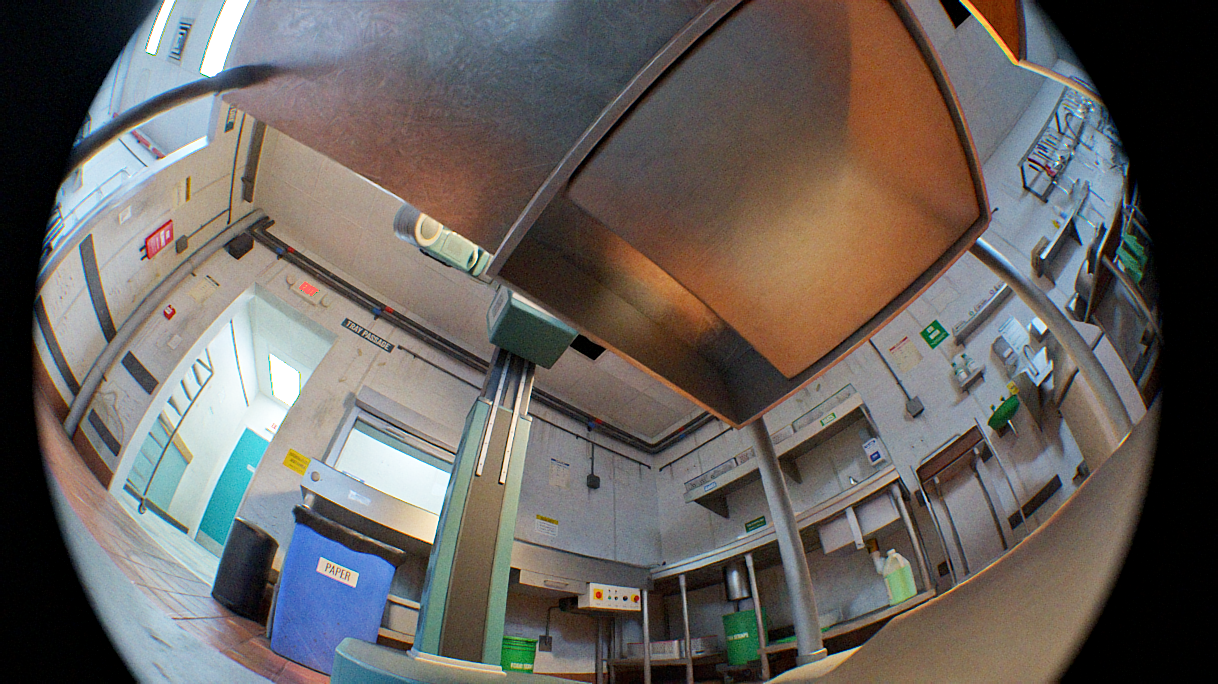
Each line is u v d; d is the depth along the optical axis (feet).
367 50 0.975
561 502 9.054
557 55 1.131
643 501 11.092
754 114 0.945
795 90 0.857
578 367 10.981
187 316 4.121
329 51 0.913
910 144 0.881
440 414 8.276
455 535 2.026
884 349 7.193
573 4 0.958
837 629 3.406
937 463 3.868
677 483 11.254
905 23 0.512
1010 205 4.096
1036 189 3.082
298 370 11.346
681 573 6.559
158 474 4.219
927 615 0.405
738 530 8.427
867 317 1.513
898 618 0.614
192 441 6.615
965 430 4.497
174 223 3.294
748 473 7.450
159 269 3.292
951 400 5.063
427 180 1.507
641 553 9.573
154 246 2.783
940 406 5.274
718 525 9.049
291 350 10.576
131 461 1.921
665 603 8.473
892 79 0.714
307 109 1.106
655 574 6.911
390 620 3.631
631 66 1.167
